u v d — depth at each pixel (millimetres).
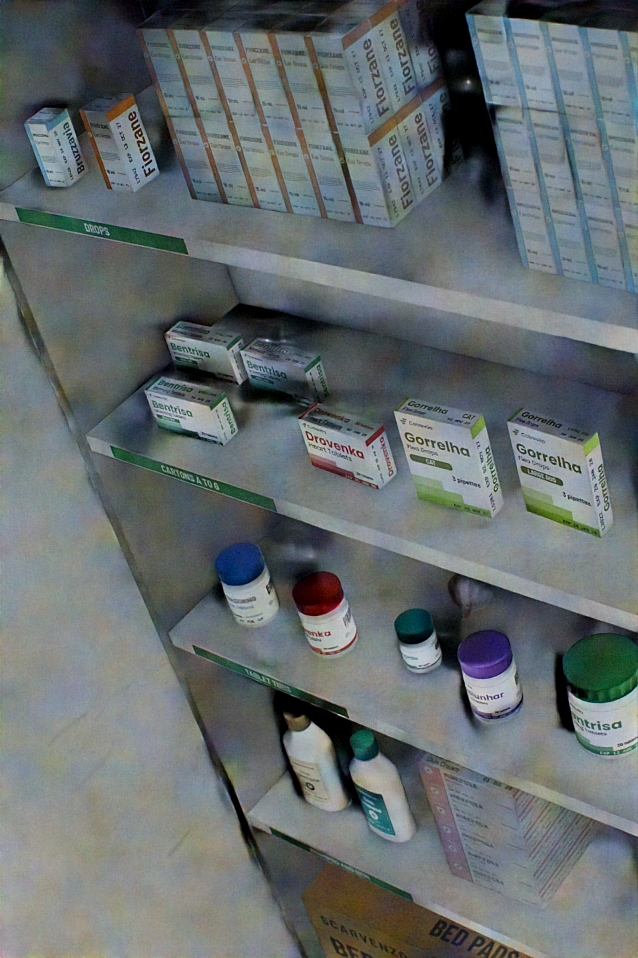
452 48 1476
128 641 2006
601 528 1458
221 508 2005
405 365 1751
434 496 1553
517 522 1509
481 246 1312
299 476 1647
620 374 1605
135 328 1825
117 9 1691
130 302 1810
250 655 1914
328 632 1848
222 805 2220
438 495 1548
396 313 1770
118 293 1793
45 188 1612
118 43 1704
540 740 1698
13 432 1790
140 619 2013
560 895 1948
